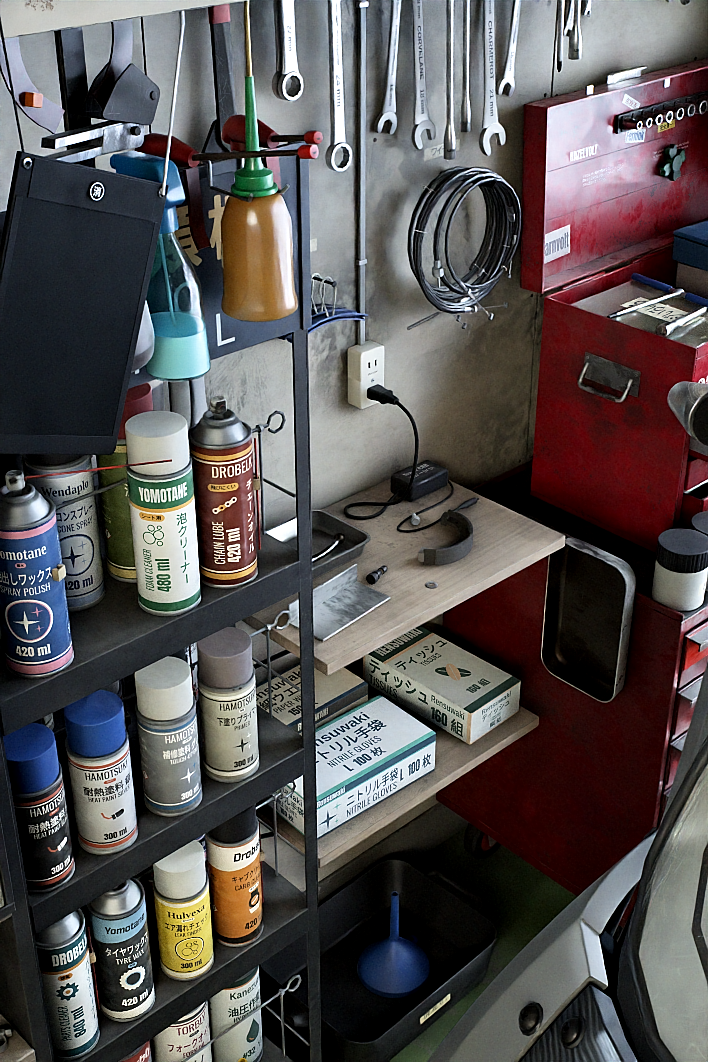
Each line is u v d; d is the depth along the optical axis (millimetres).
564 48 2020
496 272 1986
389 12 1766
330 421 1973
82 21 988
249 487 1463
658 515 2055
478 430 2219
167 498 1390
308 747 1688
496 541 1941
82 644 1415
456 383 2136
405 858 2539
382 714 2025
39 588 1317
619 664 2003
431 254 1988
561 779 2241
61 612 1350
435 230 1869
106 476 1456
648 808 2113
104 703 1474
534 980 617
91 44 1491
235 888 1712
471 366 2146
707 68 2173
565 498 2185
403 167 1885
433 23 1825
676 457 1992
